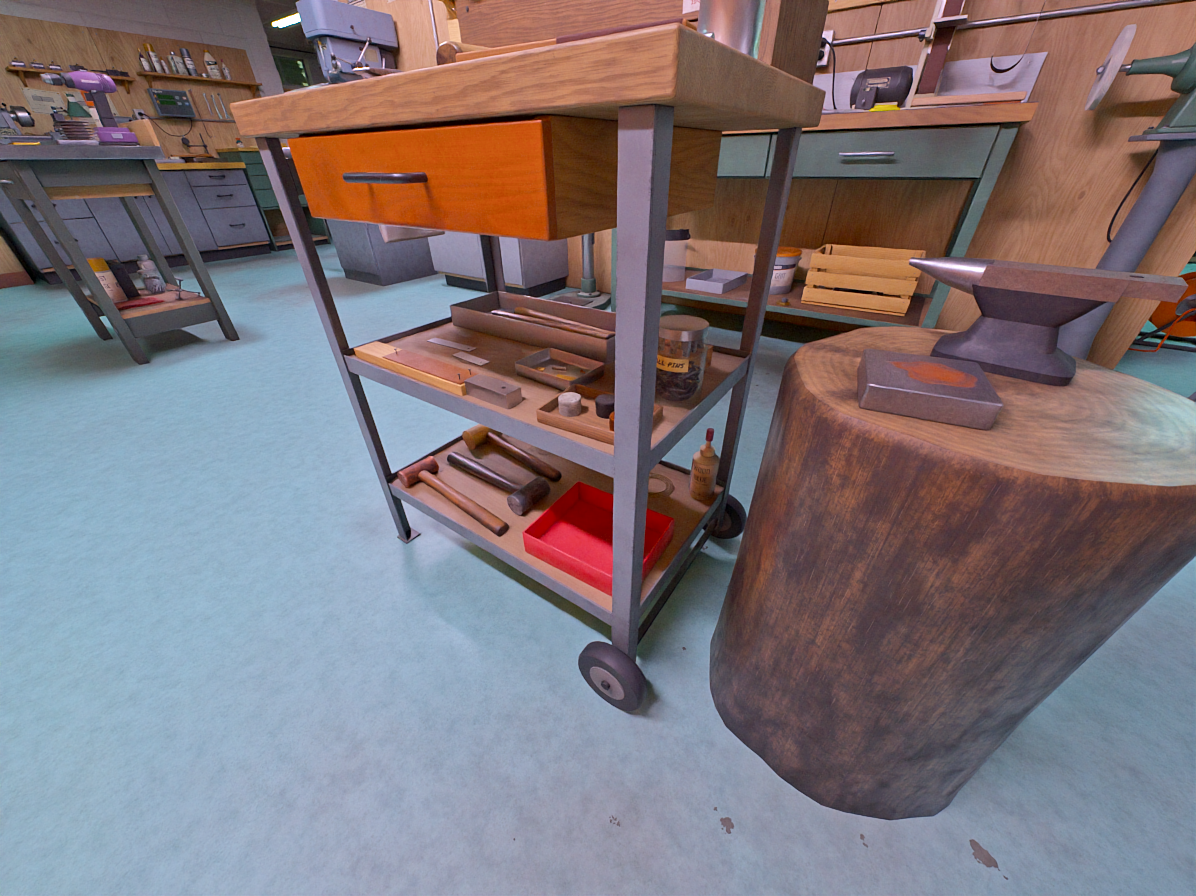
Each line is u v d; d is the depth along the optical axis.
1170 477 0.314
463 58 0.395
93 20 3.591
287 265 4.028
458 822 0.615
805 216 2.153
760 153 1.699
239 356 2.125
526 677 0.786
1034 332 0.448
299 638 0.856
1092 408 0.400
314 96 0.507
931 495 0.363
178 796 0.644
